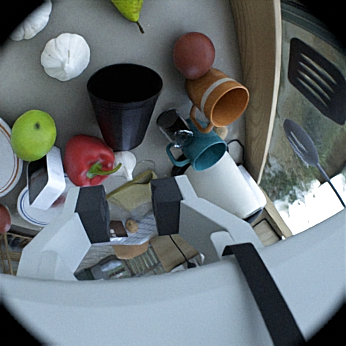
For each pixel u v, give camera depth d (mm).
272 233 751
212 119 303
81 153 238
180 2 177
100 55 198
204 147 334
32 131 169
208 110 265
